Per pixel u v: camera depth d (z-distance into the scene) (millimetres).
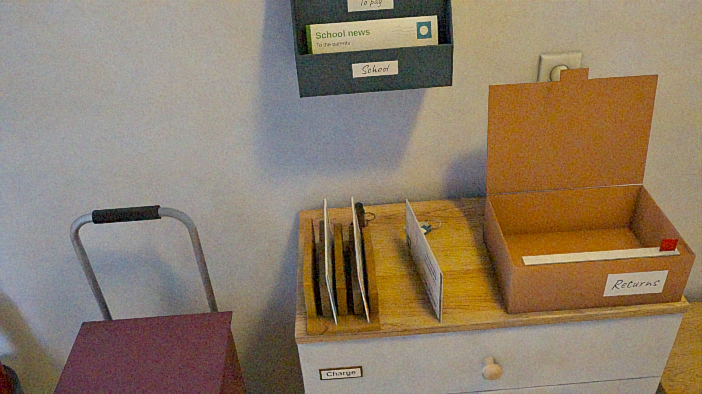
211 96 1197
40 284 1452
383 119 1243
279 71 1174
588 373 1140
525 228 1207
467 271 1144
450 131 1266
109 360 1246
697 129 1291
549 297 1030
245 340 1593
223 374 1203
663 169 1345
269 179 1313
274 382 1694
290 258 1441
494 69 1192
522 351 1095
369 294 1026
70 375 1220
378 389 1137
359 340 1059
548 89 1078
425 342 1069
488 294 1092
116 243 1393
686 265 998
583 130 1111
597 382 1157
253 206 1351
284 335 1589
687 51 1188
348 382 1121
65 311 1506
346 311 1045
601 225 1208
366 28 1021
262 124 1237
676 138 1301
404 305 1083
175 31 1120
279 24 1122
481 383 1141
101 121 1216
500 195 1159
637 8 1134
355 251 1101
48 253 1400
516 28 1147
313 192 1337
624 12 1138
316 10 1007
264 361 1643
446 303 1080
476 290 1102
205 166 1287
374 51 1000
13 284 1449
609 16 1141
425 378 1125
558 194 1162
